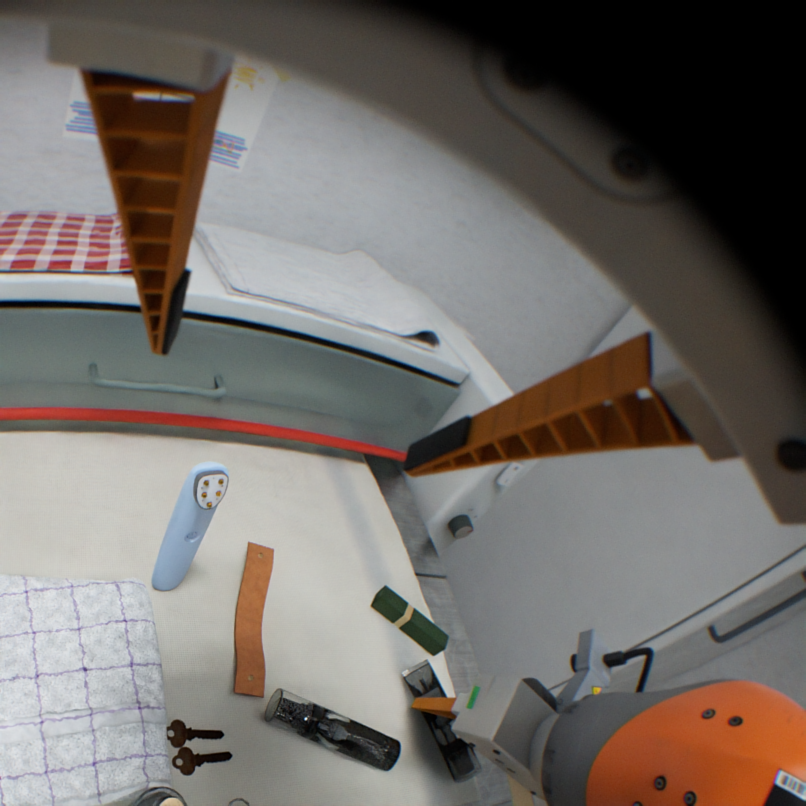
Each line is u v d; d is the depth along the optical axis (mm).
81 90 284
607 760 195
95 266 349
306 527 522
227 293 375
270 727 422
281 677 443
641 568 609
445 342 464
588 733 218
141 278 90
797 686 489
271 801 398
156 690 386
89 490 485
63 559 446
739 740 110
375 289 443
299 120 324
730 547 413
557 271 459
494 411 93
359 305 415
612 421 67
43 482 478
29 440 498
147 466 511
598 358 57
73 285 346
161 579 425
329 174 399
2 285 333
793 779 80
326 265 462
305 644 462
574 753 225
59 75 259
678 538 516
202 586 463
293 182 418
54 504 469
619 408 56
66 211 454
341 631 476
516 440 95
